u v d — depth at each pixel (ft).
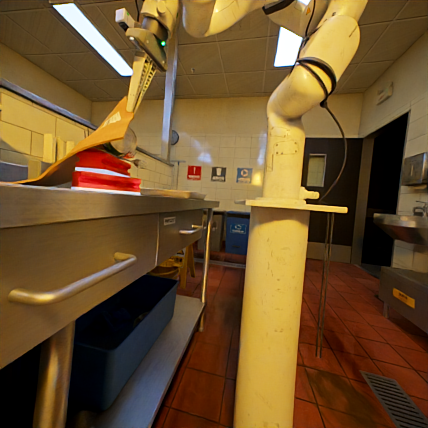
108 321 3.269
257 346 1.627
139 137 14.339
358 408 3.056
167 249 2.008
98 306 3.539
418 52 7.813
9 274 0.694
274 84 11.184
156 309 2.944
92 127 3.711
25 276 0.742
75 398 2.134
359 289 7.582
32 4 7.732
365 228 11.467
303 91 1.399
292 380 1.648
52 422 0.972
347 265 10.799
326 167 11.181
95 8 7.561
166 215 1.917
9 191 0.609
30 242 0.746
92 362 2.064
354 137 11.517
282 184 1.636
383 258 11.311
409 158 7.143
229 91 12.243
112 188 1.679
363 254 11.507
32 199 0.671
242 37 8.214
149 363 2.683
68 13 7.713
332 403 3.079
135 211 1.269
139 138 14.340
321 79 1.360
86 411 2.040
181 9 7.255
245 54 9.113
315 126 11.931
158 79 11.568
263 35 8.051
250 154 12.743
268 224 1.595
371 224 11.403
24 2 7.696
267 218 1.602
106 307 3.737
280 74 10.301
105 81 12.238
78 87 13.240
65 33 8.877
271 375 1.589
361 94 11.423
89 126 3.645
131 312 3.778
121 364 2.210
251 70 10.162
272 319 1.580
